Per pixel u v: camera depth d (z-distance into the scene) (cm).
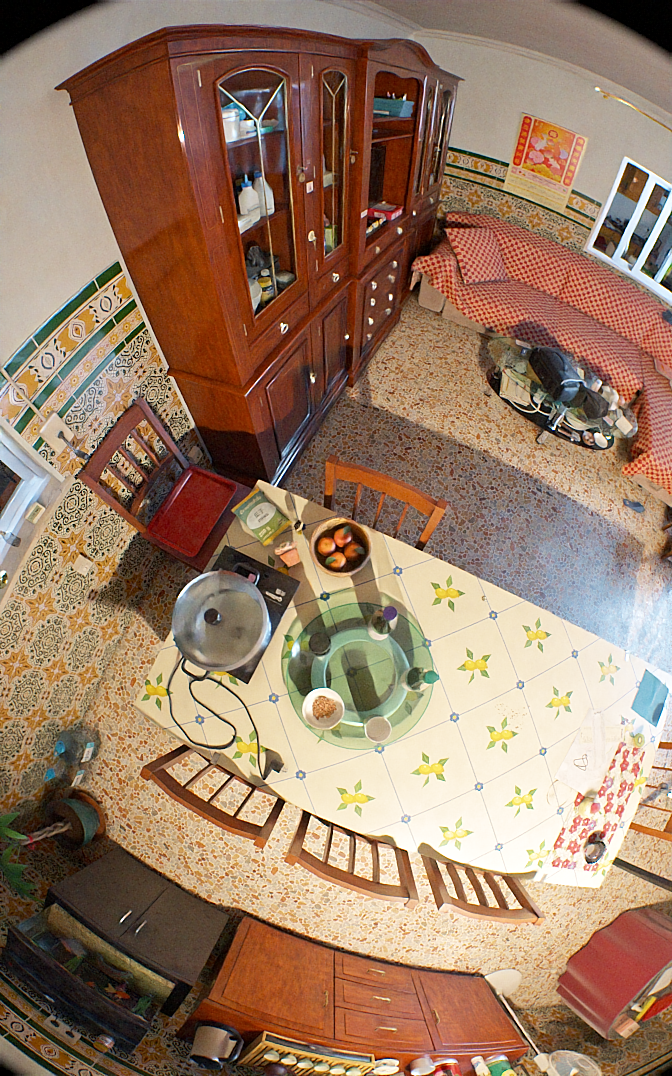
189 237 73.0
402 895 76.1
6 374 69.2
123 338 106.8
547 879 86.4
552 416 218.3
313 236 114.6
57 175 41.6
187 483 166.1
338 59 43.5
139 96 27.3
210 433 179.4
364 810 98.7
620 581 200.9
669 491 198.4
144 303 104.2
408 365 254.0
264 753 104.3
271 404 160.1
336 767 103.3
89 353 96.4
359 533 124.7
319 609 119.3
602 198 145.5
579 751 102.3
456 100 120.5
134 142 41.8
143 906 107.5
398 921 137.7
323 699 105.9
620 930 105.9
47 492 111.2
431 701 109.9
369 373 250.2
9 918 61.7
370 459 225.3
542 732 105.5
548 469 226.5
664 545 210.0
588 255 202.2
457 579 122.8
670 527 215.1
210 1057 35.6
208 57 22.7
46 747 142.1
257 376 135.6
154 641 188.1
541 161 144.4
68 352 88.1
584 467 228.5
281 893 144.2
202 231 70.4
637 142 75.5
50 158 34.8
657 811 148.2
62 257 64.7
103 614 165.6
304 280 130.4
